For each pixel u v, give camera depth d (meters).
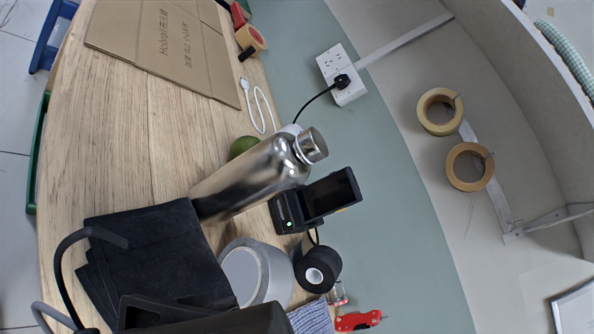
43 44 0.667
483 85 0.496
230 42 0.731
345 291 0.620
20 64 0.703
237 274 0.322
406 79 0.599
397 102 0.607
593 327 0.284
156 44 0.434
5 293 0.467
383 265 0.580
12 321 0.450
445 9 0.551
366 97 0.653
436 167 0.543
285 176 0.298
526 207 0.425
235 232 0.433
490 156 0.422
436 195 0.536
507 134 0.461
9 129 0.629
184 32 0.530
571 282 0.344
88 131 0.274
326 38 0.740
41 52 0.690
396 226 0.576
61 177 0.226
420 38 0.585
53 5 0.565
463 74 0.522
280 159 0.292
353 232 0.631
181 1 0.572
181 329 0.081
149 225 0.289
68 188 0.230
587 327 0.293
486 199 0.475
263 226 0.504
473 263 0.473
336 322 0.556
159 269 0.274
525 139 0.438
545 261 0.386
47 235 0.193
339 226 0.652
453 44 0.538
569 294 0.333
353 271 0.617
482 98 0.496
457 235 0.500
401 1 0.619
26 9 0.741
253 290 0.295
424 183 0.554
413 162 0.572
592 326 0.286
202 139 0.460
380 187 0.609
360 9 0.688
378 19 0.654
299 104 0.763
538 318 0.371
